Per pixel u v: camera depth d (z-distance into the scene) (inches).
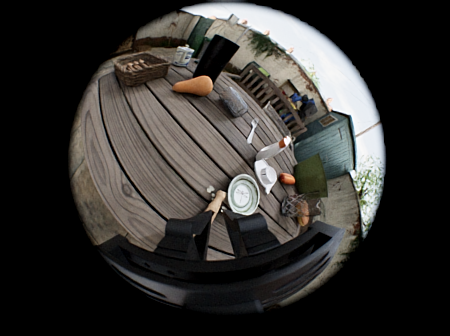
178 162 6.21
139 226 3.15
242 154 10.21
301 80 52.37
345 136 35.76
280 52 41.62
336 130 40.66
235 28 33.38
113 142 3.41
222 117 10.51
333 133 44.11
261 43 41.22
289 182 13.17
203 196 6.47
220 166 8.20
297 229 13.31
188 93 8.90
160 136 5.92
